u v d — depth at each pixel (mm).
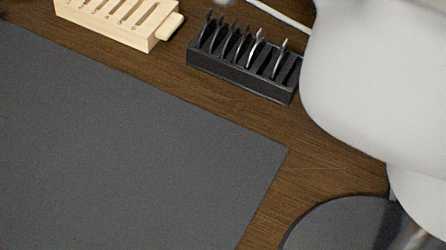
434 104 154
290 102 487
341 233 401
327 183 443
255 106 486
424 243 303
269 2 573
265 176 439
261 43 506
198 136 458
